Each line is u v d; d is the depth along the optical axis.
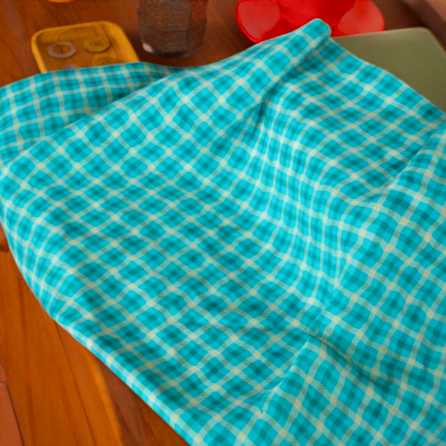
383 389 0.704
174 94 0.833
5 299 1.428
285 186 0.795
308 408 0.681
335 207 0.729
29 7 1.026
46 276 0.776
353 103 0.805
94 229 0.798
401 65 0.854
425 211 0.708
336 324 0.718
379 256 0.703
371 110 0.797
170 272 0.771
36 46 0.952
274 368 0.715
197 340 0.728
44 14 1.019
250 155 0.846
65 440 1.097
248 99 0.822
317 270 0.753
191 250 0.789
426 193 0.714
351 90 0.815
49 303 0.762
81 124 0.840
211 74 0.842
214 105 0.825
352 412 0.690
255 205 0.823
